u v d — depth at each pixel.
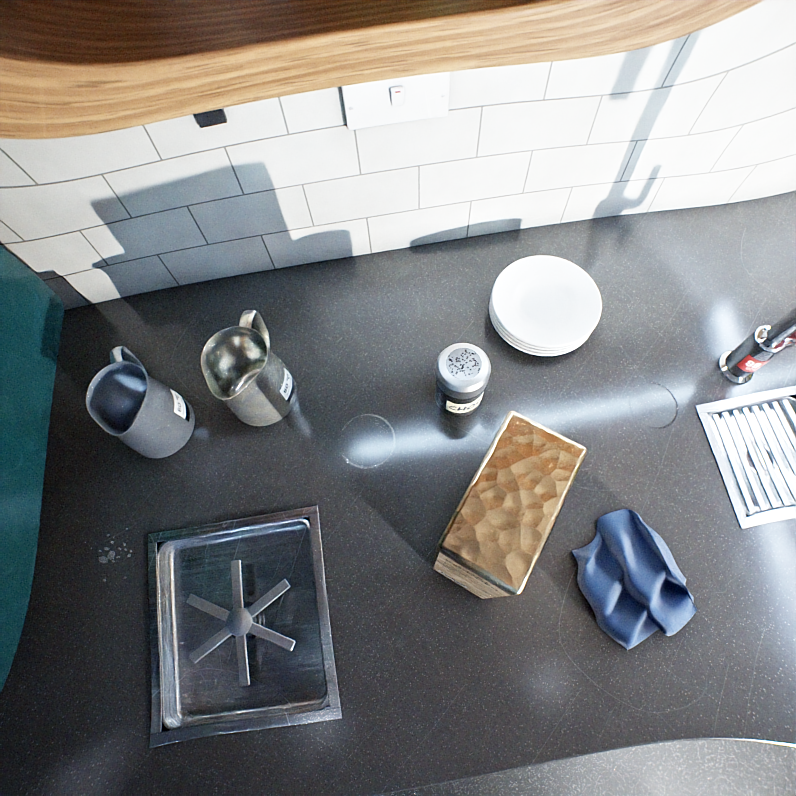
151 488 0.621
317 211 0.657
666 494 0.590
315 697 0.547
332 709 0.513
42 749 0.515
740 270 0.714
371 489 0.608
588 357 0.667
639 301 0.698
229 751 0.501
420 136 0.576
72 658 0.543
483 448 0.623
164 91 0.246
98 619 0.559
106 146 0.507
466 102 0.541
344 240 0.716
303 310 0.716
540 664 0.524
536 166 0.646
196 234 0.655
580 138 0.611
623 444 0.617
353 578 0.569
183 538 0.594
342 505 0.602
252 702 0.547
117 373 0.578
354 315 0.709
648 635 0.521
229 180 0.585
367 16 0.240
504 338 0.662
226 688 0.553
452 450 0.624
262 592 0.596
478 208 0.702
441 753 0.493
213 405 0.663
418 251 0.749
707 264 0.720
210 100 0.256
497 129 0.582
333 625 0.550
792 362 0.651
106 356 0.701
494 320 0.664
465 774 0.484
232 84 0.250
